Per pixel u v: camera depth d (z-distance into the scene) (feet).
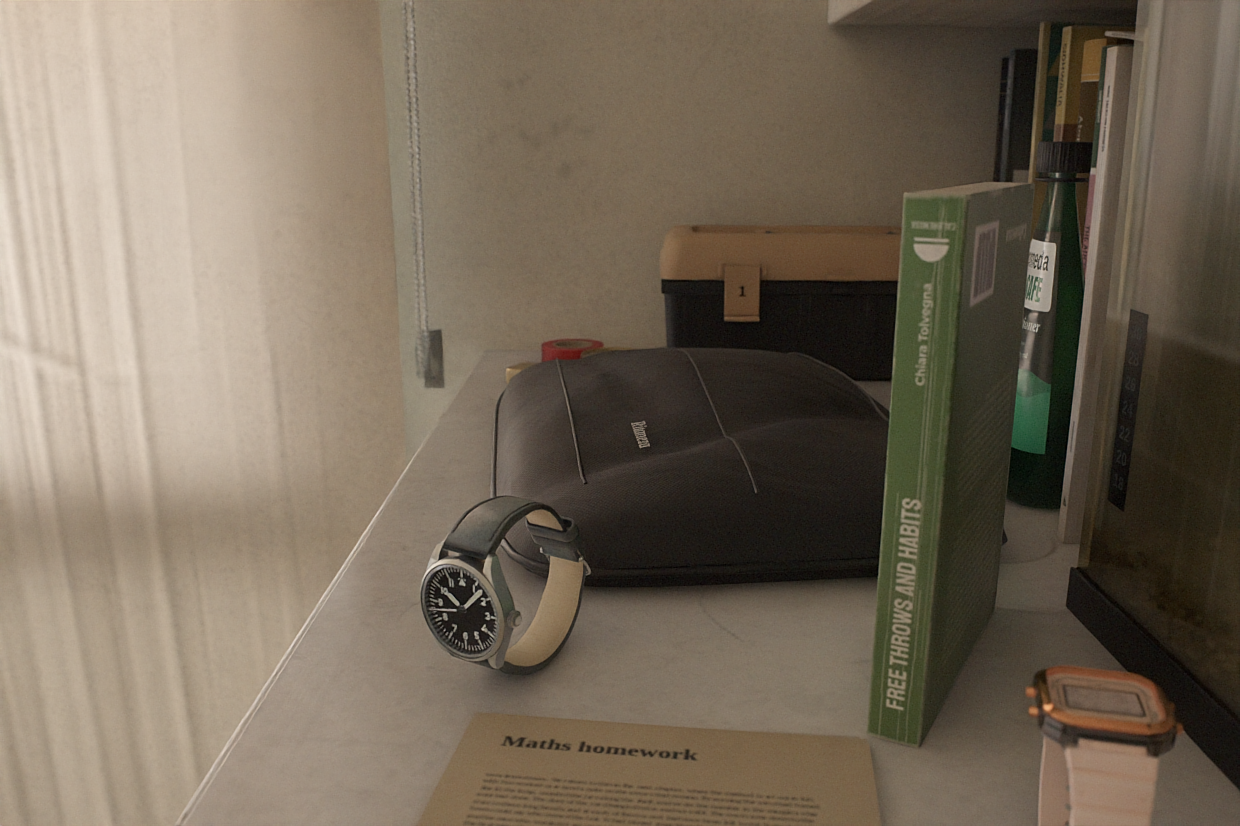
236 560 3.767
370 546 1.884
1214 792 1.150
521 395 2.482
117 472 3.681
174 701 3.911
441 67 3.443
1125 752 0.876
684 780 1.172
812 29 3.415
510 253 3.601
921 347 1.135
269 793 1.160
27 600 3.817
